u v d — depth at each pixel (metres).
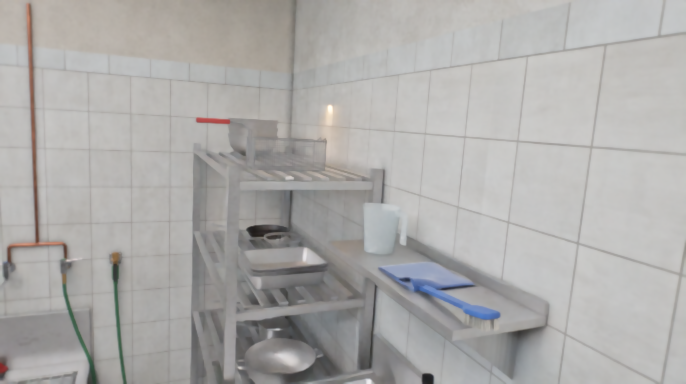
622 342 0.857
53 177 2.367
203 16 2.530
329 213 2.222
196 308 2.671
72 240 2.447
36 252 2.390
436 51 1.406
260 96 2.720
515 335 1.095
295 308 1.650
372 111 1.799
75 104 2.354
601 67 0.896
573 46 0.956
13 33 2.208
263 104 2.734
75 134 2.375
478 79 1.226
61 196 2.394
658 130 0.796
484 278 1.189
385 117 1.702
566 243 0.971
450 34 1.342
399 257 1.403
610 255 0.879
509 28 1.124
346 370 2.038
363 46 1.876
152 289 2.650
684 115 0.758
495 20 1.169
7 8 2.184
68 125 2.357
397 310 1.624
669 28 0.781
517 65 1.098
